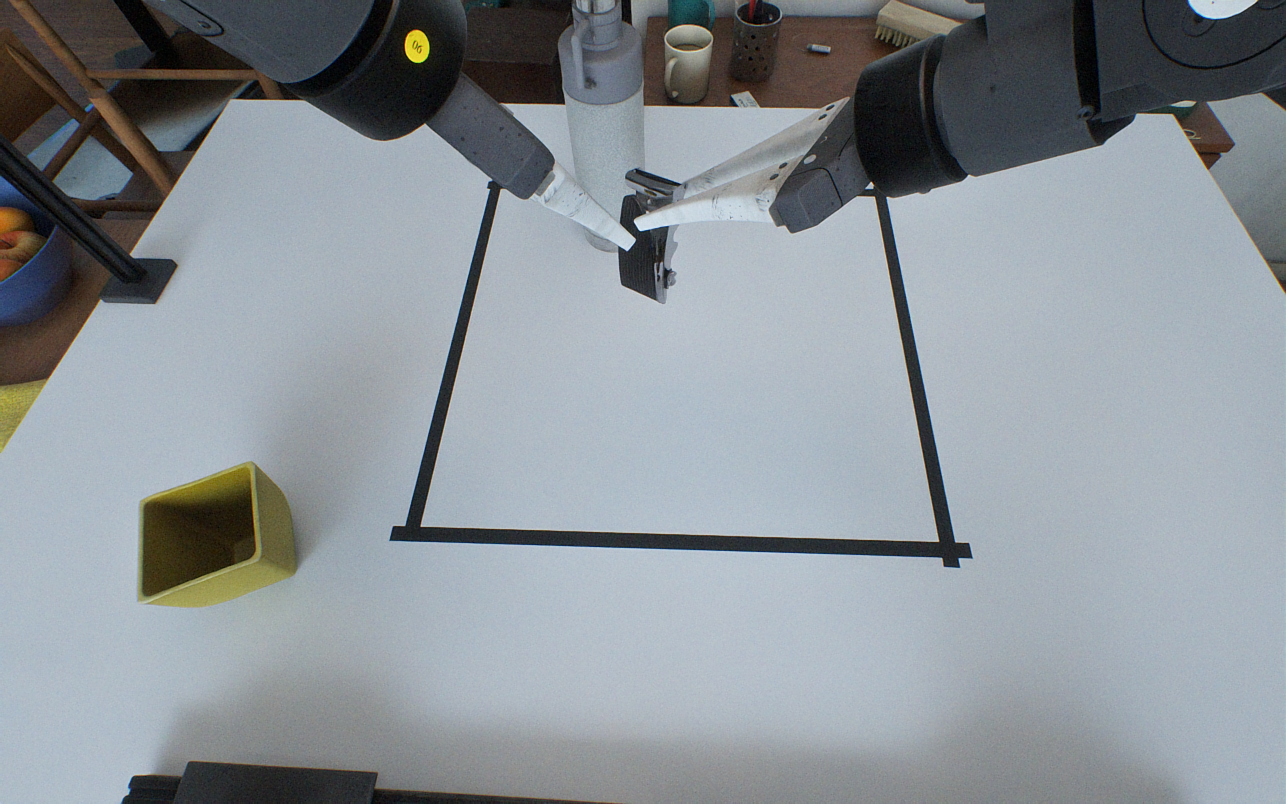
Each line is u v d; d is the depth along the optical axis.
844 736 0.457
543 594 0.514
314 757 0.456
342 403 0.614
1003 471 0.564
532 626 0.501
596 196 0.641
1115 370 0.619
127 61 2.455
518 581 0.520
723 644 0.492
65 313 0.842
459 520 0.549
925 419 0.593
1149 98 0.184
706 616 0.503
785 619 0.501
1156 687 0.471
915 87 0.236
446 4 0.196
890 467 0.568
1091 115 0.207
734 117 0.838
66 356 0.649
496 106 0.206
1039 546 0.528
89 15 2.667
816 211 0.262
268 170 0.798
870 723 0.461
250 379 0.630
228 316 0.674
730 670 0.482
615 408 0.606
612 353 0.640
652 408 0.605
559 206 0.258
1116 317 0.653
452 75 0.202
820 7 1.212
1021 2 0.208
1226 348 0.630
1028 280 0.681
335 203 0.763
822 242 0.716
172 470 0.579
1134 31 0.167
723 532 0.539
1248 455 0.569
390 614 0.508
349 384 0.625
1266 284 0.672
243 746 0.461
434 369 0.633
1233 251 0.698
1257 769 0.442
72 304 0.850
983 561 0.522
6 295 0.749
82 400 0.621
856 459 0.573
